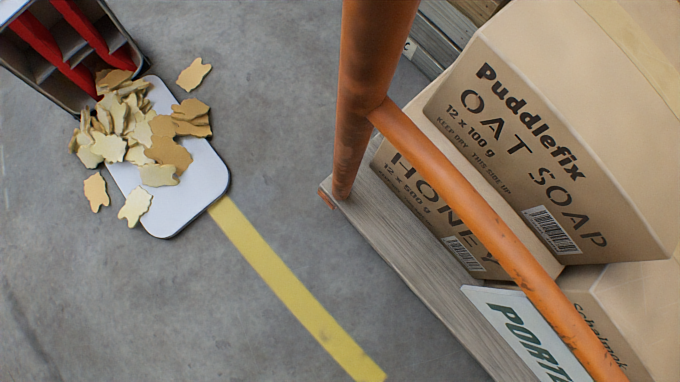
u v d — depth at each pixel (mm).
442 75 369
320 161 760
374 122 193
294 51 816
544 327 190
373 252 723
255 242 716
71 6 527
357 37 125
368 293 704
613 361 163
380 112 189
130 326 664
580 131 209
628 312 281
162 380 643
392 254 523
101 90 689
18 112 756
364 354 677
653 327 277
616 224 224
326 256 717
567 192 252
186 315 677
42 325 648
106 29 675
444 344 686
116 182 709
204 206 708
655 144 211
